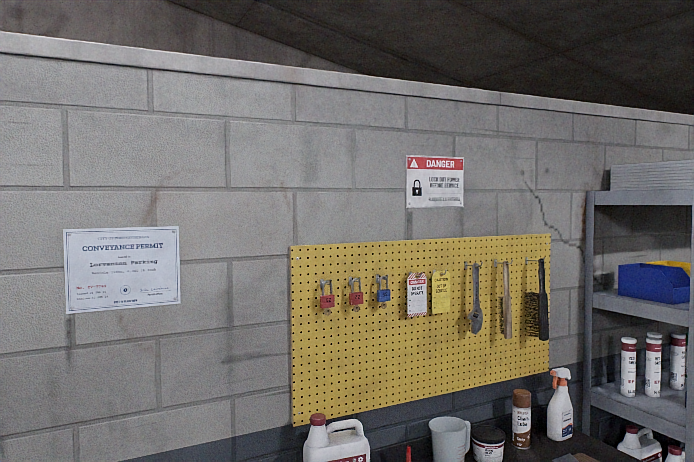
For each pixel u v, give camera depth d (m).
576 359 2.130
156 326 1.367
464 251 1.805
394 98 1.671
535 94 5.637
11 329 1.217
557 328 2.069
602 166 2.148
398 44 4.988
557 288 2.059
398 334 1.694
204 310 1.422
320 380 1.571
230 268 1.450
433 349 1.762
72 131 1.256
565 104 2.017
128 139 1.315
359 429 1.483
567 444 1.865
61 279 1.260
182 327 1.397
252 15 4.942
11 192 1.205
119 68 1.297
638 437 2.094
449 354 1.795
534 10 3.910
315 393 1.565
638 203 1.908
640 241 2.287
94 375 1.304
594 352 2.179
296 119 1.520
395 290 1.681
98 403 1.311
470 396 1.876
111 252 1.307
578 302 2.119
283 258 1.521
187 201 1.388
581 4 3.711
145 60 1.315
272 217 1.500
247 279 1.474
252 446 1.504
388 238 1.685
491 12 4.058
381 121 1.652
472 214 1.842
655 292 1.917
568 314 2.095
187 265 1.396
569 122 2.046
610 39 4.137
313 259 1.542
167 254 1.369
